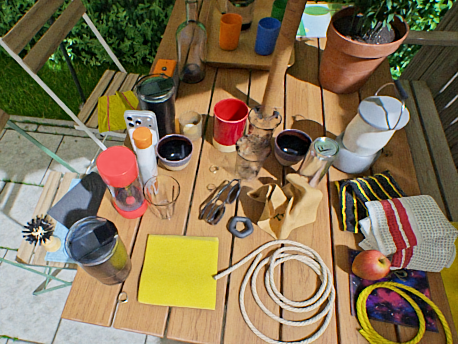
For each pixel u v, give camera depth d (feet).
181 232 2.135
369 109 1.949
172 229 2.149
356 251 2.023
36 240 2.566
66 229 3.049
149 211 2.227
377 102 1.940
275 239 2.092
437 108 4.485
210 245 2.049
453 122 4.162
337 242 2.070
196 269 1.959
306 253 2.015
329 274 1.909
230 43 3.067
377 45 2.294
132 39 6.297
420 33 3.704
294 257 1.973
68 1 5.789
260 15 3.475
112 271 1.688
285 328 1.800
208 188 2.299
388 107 1.910
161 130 2.376
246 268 1.993
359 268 1.828
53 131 5.957
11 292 4.366
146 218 2.198
